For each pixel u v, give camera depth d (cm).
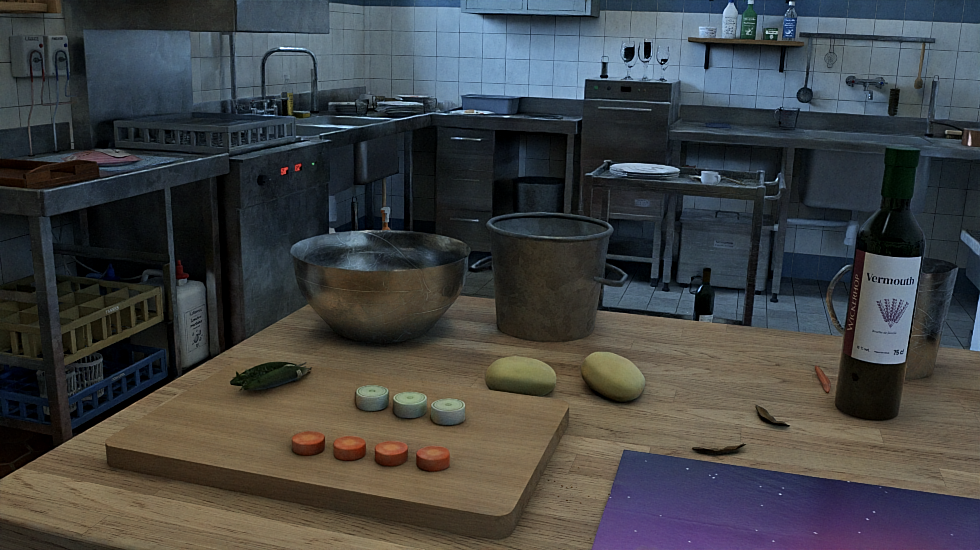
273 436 85.3
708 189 312.7
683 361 115.6
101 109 327.7
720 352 119.4
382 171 461.2
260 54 447.6
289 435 85.6
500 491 76.2
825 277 520.4
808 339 125.8
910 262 93.3
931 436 94.5
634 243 526.9
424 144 569.6
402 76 562.8
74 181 251.9
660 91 468.6
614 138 478.0
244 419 88.8
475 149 495.1
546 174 552.3
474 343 120.2
